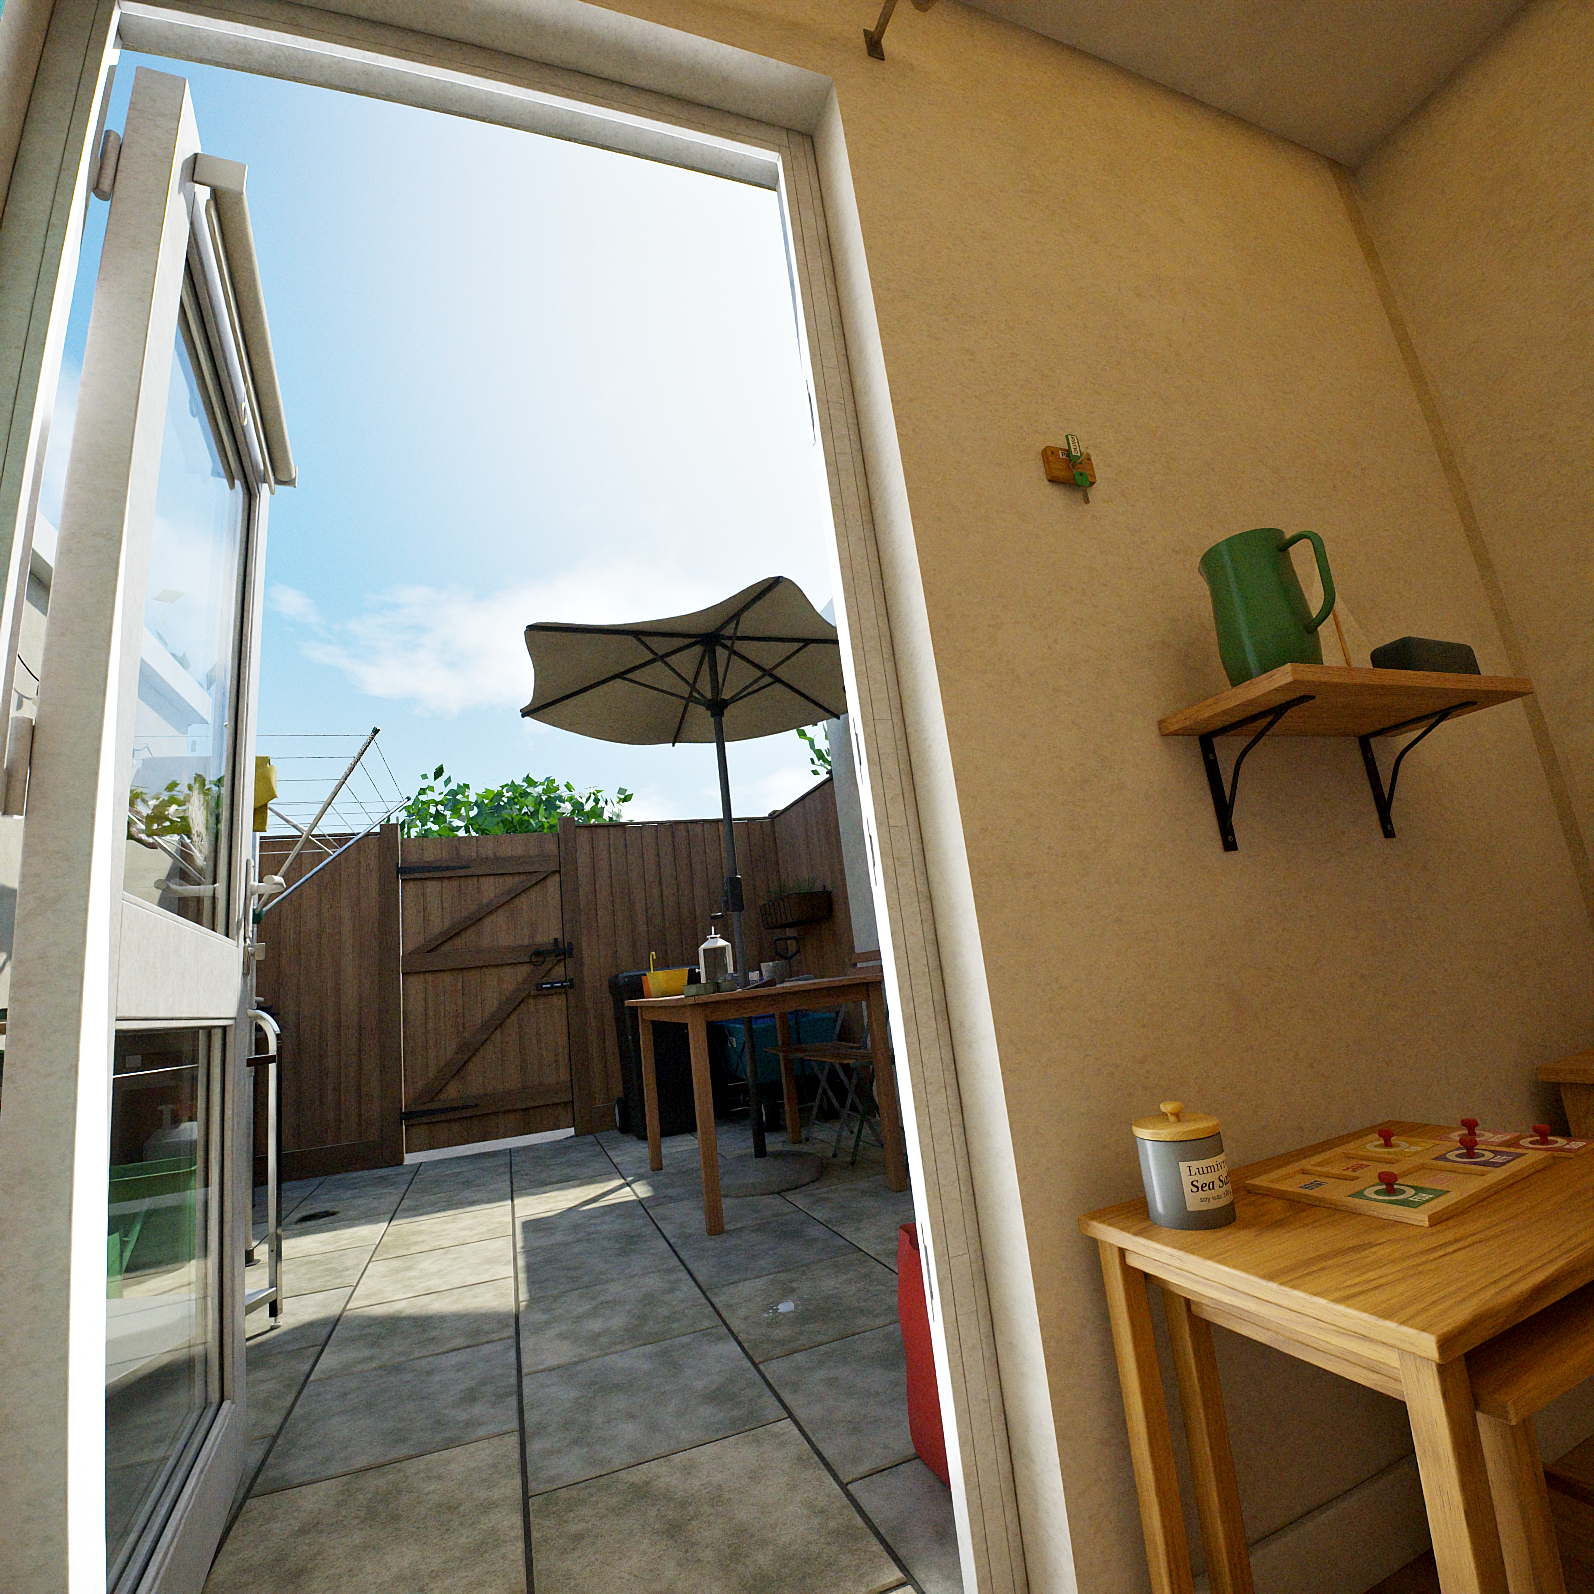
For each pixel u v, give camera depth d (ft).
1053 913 2.985
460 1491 4.002
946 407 3.449
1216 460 4.041
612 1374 5.172
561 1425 4.584
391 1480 4.147
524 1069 14.541
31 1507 2.034
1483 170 4.797
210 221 3.508
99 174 2.956
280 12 3.125
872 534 3.502
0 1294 2.125
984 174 3.978
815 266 3.796
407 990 14.191
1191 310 4.317
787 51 3.701
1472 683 3.223
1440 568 4.570
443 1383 5.255
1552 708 4.646
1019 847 3.004
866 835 3.356
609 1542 3.510
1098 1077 2.877
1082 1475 2.489
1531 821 4.271
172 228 3.171
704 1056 8.308
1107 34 4.575
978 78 4.190
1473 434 4.977
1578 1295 1.915
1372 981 3.504
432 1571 3.402
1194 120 4.914
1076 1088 2.834
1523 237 4.627
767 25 3.702
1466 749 4.207
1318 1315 1.815
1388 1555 2.756
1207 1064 3.065
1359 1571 2.698
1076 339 3.888
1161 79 4.865
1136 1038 2.978
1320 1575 2.640
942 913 3.085
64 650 2.580
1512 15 4.552
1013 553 3.369
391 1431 4.670
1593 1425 3.284
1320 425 4.487
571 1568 3.358
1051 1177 2.713
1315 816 3.633
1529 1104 3.695
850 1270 6.567
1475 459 4.976
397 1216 9.939
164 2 2.953
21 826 8.746
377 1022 13.848
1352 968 3.478
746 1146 12.031
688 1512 3.675
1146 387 3.989
